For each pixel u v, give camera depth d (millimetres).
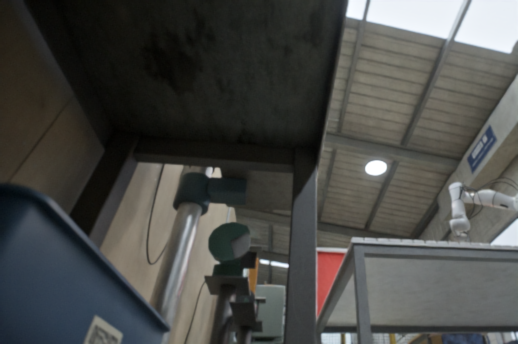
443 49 4153
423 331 2430
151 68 781
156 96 842
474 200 2018
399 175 6177
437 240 6593
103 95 833
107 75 789
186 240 1102
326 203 7055
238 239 1766
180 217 1143
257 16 698
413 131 5107
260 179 1296
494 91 4612
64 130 762
